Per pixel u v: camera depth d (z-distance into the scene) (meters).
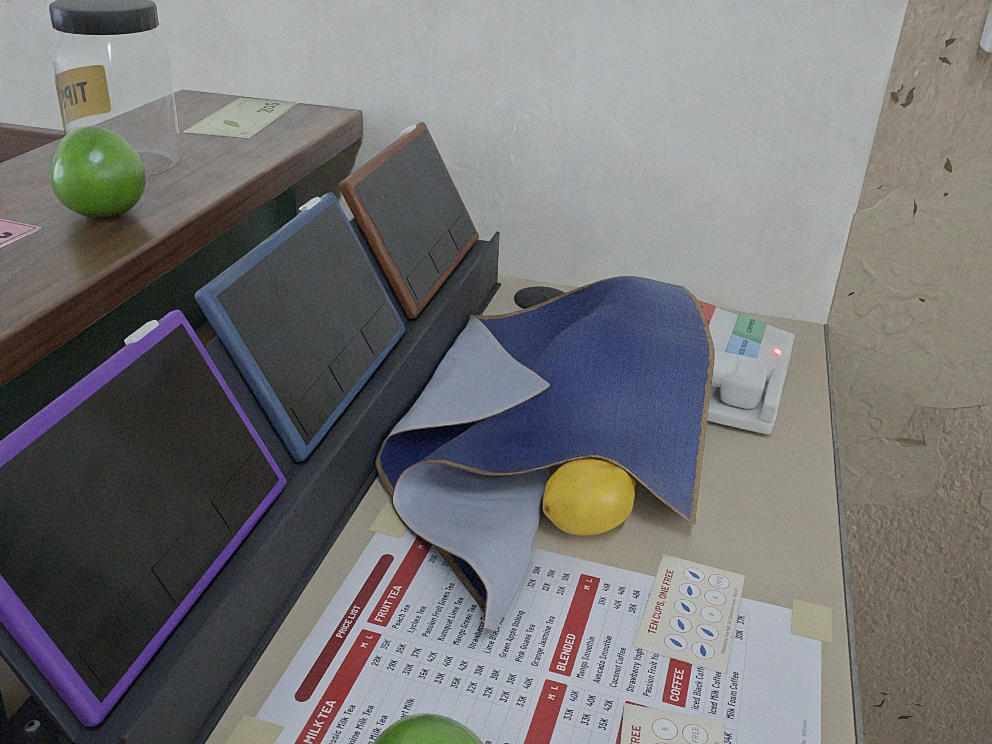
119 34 0.718
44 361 0.697
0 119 1.120
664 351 0.792
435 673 0.543
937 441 0.991
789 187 0.910
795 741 0.512
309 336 0.665
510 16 0.905
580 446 0.711
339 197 1.047
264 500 0.578
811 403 0.823
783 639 0.578
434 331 0.803
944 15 0.806
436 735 0.430
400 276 0.806
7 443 0.436
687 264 0.975
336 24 0.955
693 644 0.570
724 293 0.979
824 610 0.600
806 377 0.863
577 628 0.579
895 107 0.851
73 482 0.460
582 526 0.630
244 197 0.773
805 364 0.885
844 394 0.994
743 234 0.944
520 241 1.013
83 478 0.466
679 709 0.528
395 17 0.935
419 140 0.912
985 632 1.089
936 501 1.026
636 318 0.847
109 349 0.771
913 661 1.135
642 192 0.952
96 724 0.438
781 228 0.931
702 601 0.603
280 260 0.660
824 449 0.762
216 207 0.733
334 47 0.967
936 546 1.053
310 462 0.634
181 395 0.540
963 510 1.023
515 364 0.817
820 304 0.957
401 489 0.673
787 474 0.729
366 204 0.788
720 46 0.867
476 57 0.932
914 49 0.825
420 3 0.922
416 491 0.686
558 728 0.514
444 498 0.682
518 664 0.552
